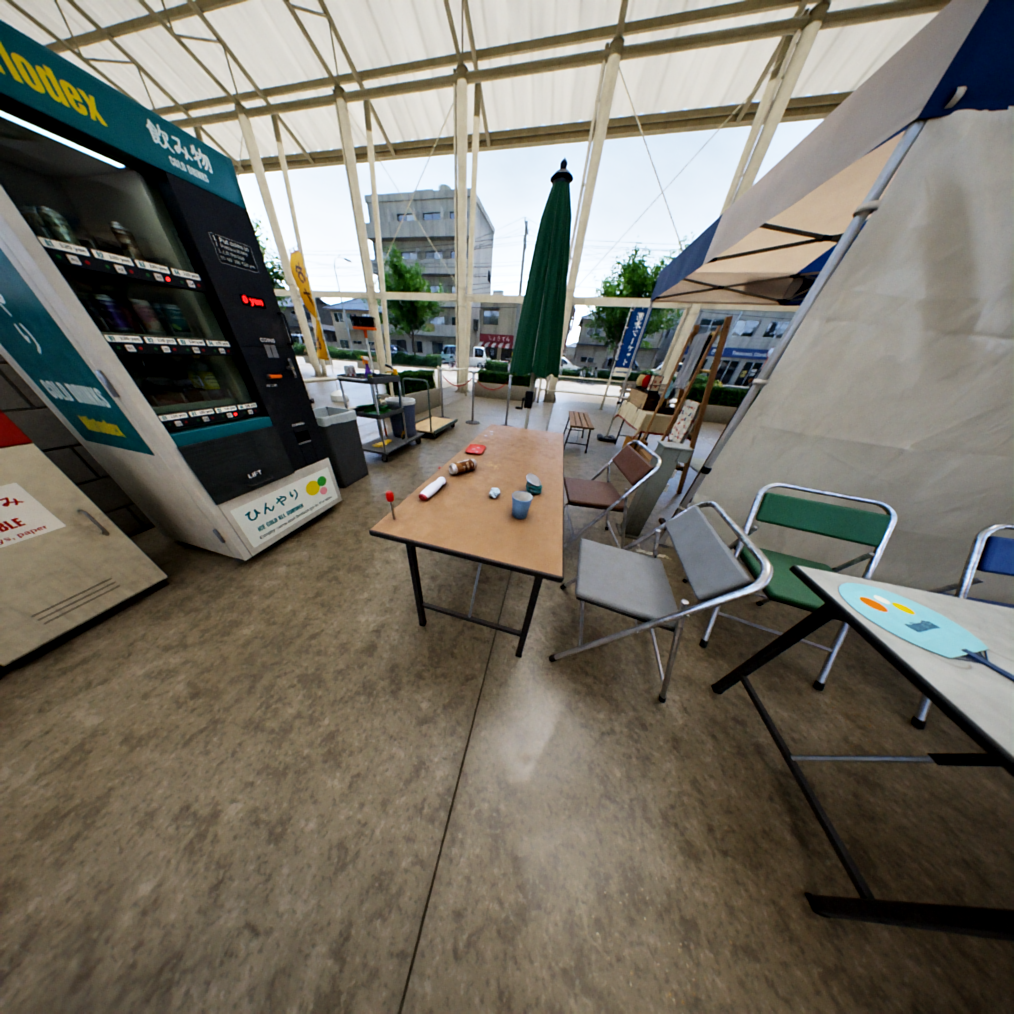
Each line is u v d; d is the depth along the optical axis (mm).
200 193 968
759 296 2989
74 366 894
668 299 3238
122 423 1001
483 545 701
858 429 1214
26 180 949
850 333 1052
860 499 998
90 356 843
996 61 728
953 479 1223
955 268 900
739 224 1647
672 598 895
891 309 995
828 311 1066
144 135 827
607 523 1907
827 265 1008
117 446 1106
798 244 1866
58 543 954
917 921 477
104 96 750
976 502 1238
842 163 1023
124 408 945
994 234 847
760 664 878
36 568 921
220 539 1301
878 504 984
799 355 1149
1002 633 558
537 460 1315
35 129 733
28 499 881
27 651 936
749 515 1121
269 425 1366
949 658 498
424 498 878
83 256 781
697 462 3590
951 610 606
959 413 1094
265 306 1241
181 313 1110
